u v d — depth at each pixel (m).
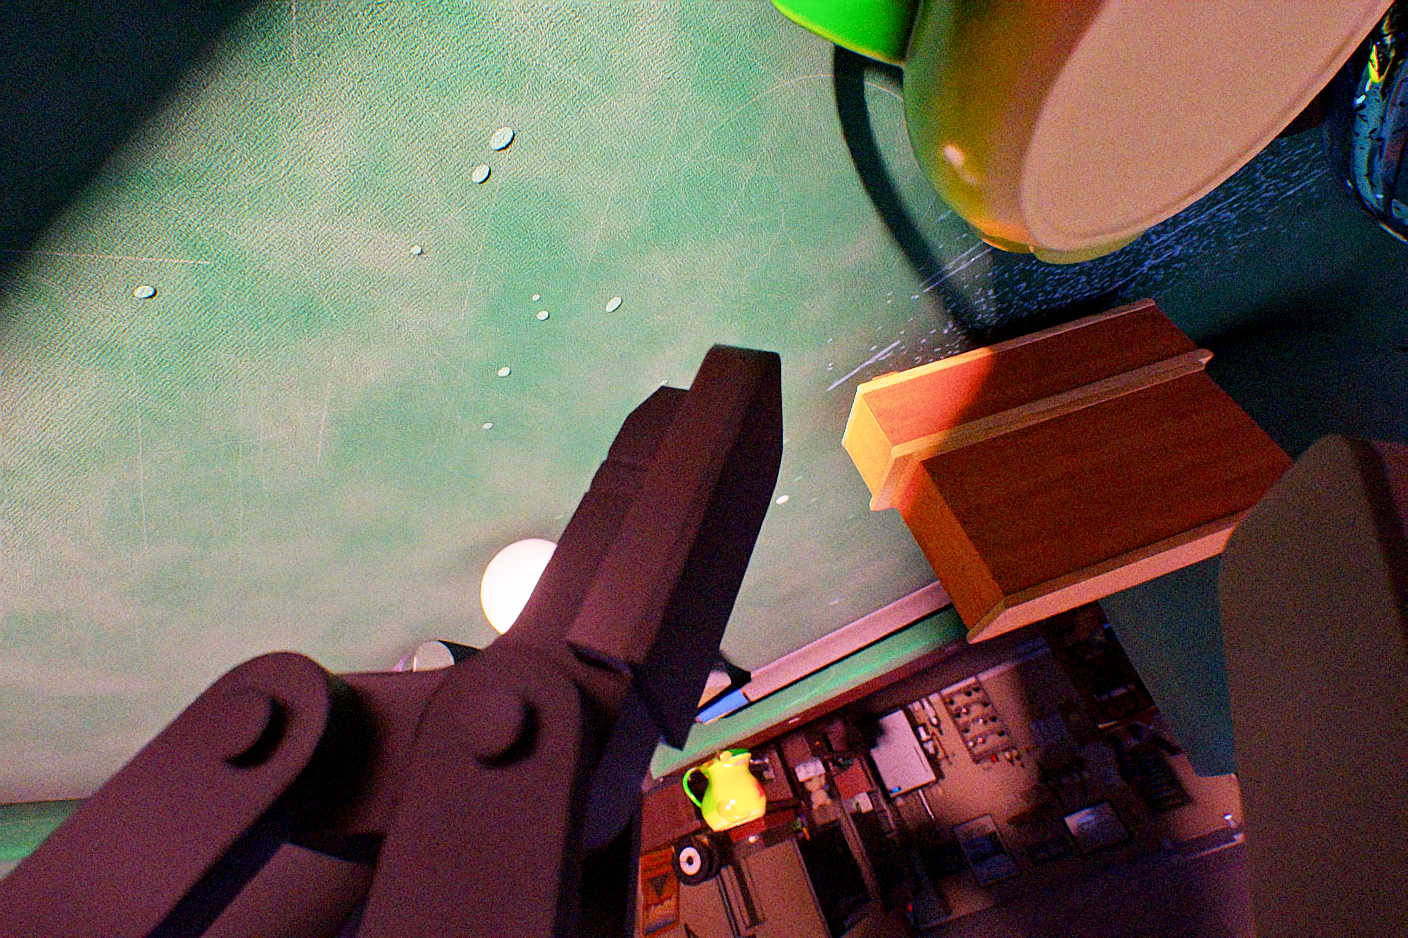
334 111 0.171
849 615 0.758
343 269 0.208
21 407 0.210
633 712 0.054
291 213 0.188
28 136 0.155
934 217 0.275
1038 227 0.149
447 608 0.419
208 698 0.051
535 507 0.356
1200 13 0.118
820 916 3.996
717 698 0.828
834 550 0.564
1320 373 0.417
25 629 0.300
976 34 0.123
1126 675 6.049
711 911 3.300
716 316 0.280
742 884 3.666
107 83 0.151
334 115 0.172
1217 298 0.416
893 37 0.140
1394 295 0.507
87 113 0.155
